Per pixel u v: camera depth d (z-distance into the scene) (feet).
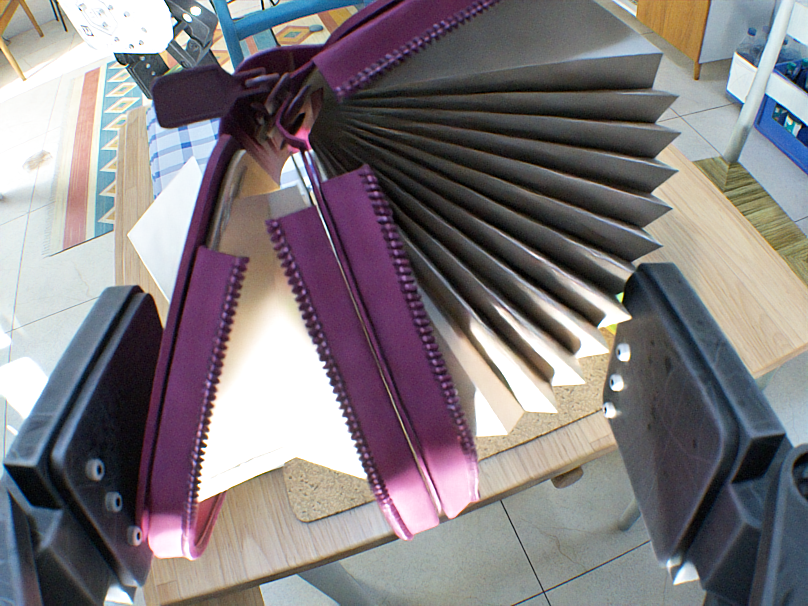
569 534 3.773
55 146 7.374
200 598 1.445
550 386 0.317
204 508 0.379
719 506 0.211
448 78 0.270
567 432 1.650
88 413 0.219
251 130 0.337
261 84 0.238
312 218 0.238
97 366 0.238
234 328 0.276
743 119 3.494
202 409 0.235
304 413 0.320
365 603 2.610
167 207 1.886
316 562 1.488
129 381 0.261
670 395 0.248
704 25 6.217
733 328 1.809
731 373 0.218
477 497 0.320
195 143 2.602
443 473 0.266
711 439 0.209
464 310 0.286
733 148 3.666
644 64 0.290
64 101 8.208
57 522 0.194
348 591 2.274
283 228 0.234
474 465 0.272
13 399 4.770
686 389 0.232
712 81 7.013
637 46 0.282
